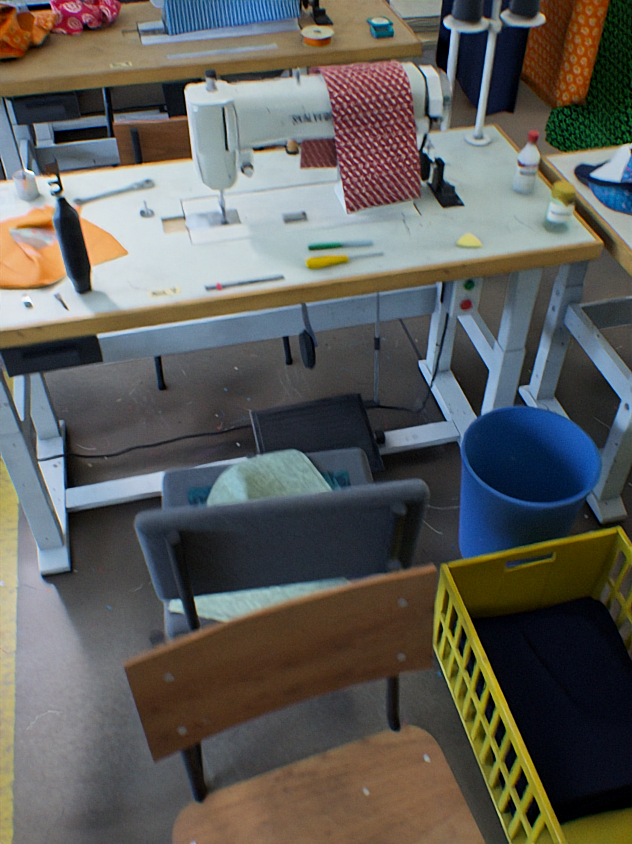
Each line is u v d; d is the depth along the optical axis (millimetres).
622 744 1566
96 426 2320
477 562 1652
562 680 1665
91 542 2031
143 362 2517
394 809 1142
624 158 1753
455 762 1640
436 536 2041
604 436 2287
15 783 1613
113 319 1471
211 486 1560
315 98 1518
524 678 1659
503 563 1683
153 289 1515
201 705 1018
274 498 1093
